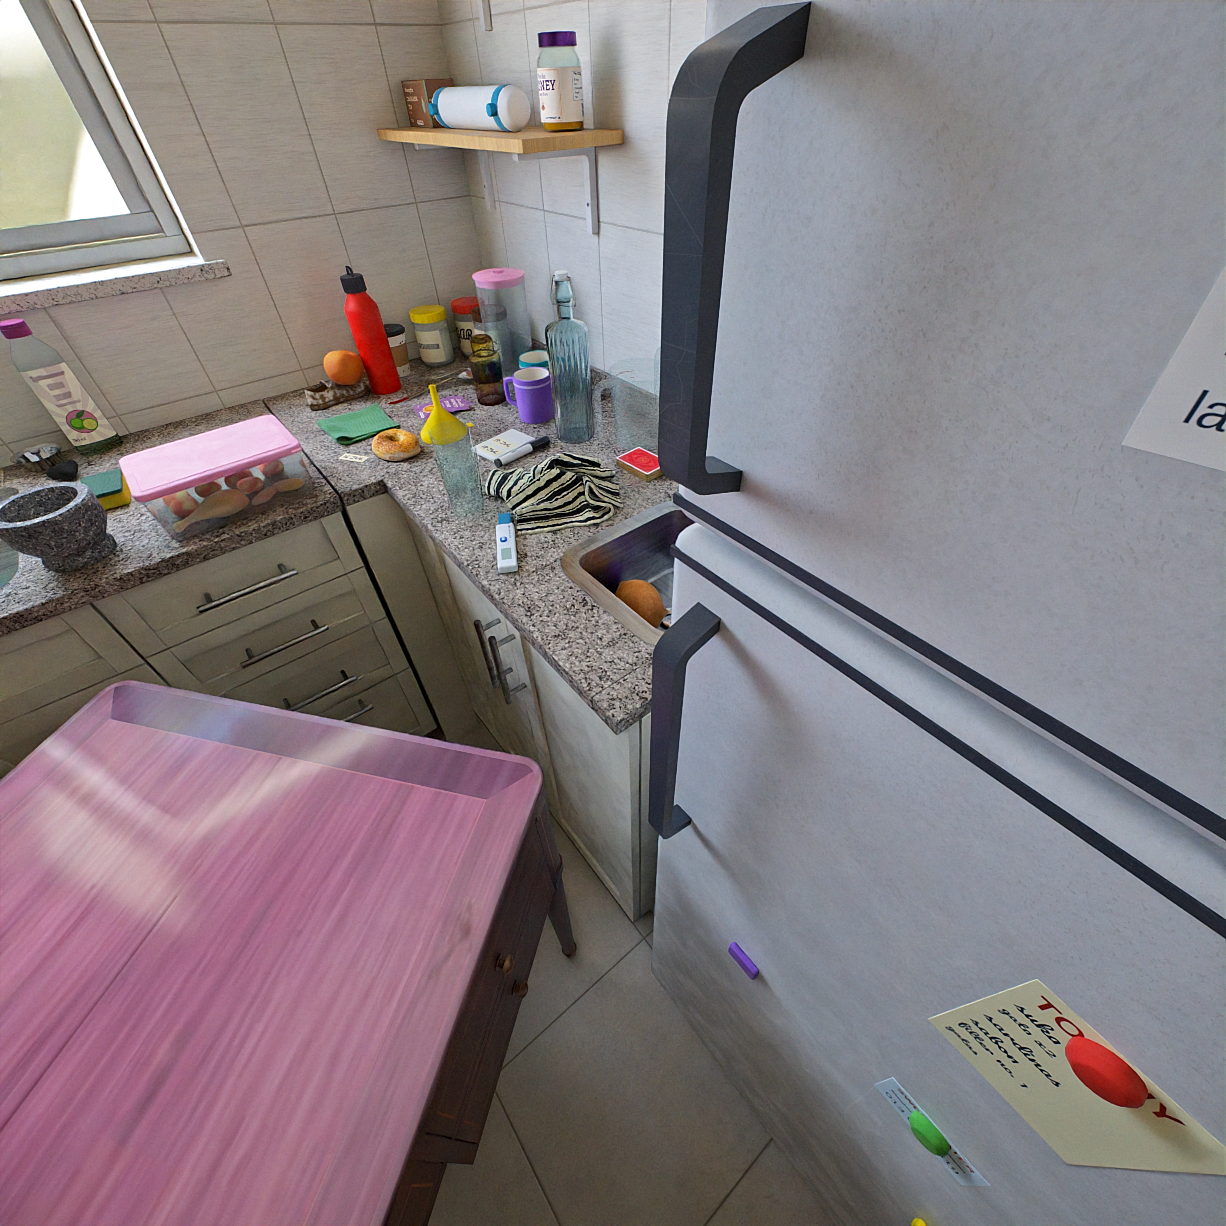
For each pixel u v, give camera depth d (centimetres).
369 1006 53.9
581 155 103.4
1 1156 47.0
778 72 18.4
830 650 30.6
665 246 21.6
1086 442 17.3
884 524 24.3
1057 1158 35.2
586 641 74.6
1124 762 20.8
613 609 78.7
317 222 126.0
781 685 35.5
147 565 89.8
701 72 17.8
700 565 36.4
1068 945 26.8
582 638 75.0
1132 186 14.2
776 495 28.5
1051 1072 31.9
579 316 129.3
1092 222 15.0
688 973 90.7
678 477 27.7
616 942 125.1
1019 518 19.9
